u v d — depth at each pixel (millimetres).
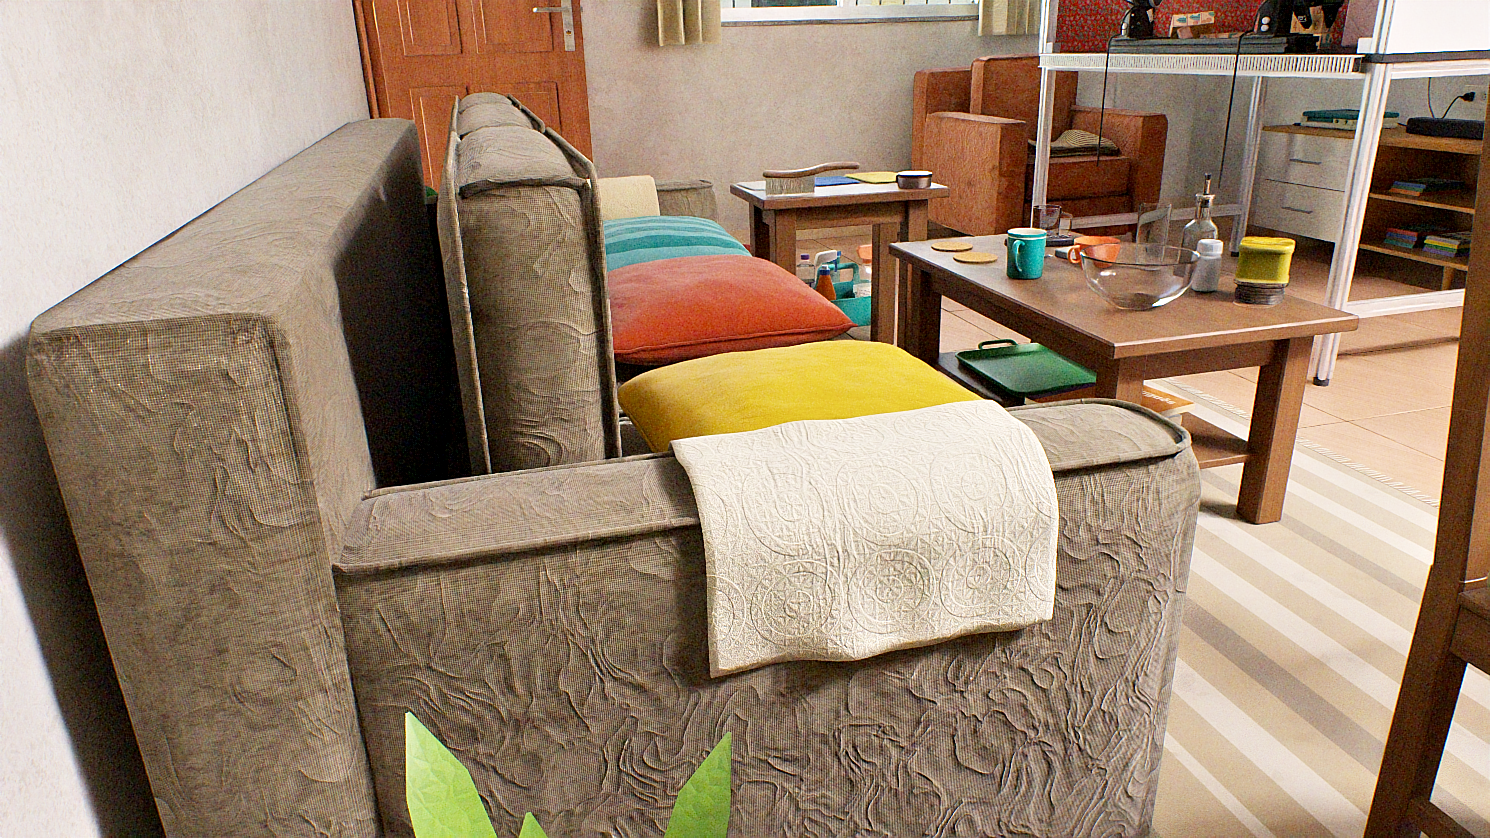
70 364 571
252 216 868
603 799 763
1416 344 2977
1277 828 1187
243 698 657
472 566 688
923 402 1056
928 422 826
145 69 998
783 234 2686
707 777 515
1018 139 3892
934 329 2483
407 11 3853
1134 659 867
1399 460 2191
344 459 721
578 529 709
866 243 4703
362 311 907
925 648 797
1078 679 854
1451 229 3726
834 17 4555
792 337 1548
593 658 720
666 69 4408
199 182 1141
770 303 1540
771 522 723
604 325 817
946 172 4322
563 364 809
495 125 1266
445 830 464
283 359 606
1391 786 983
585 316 807
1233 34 3435
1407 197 3628
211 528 617
